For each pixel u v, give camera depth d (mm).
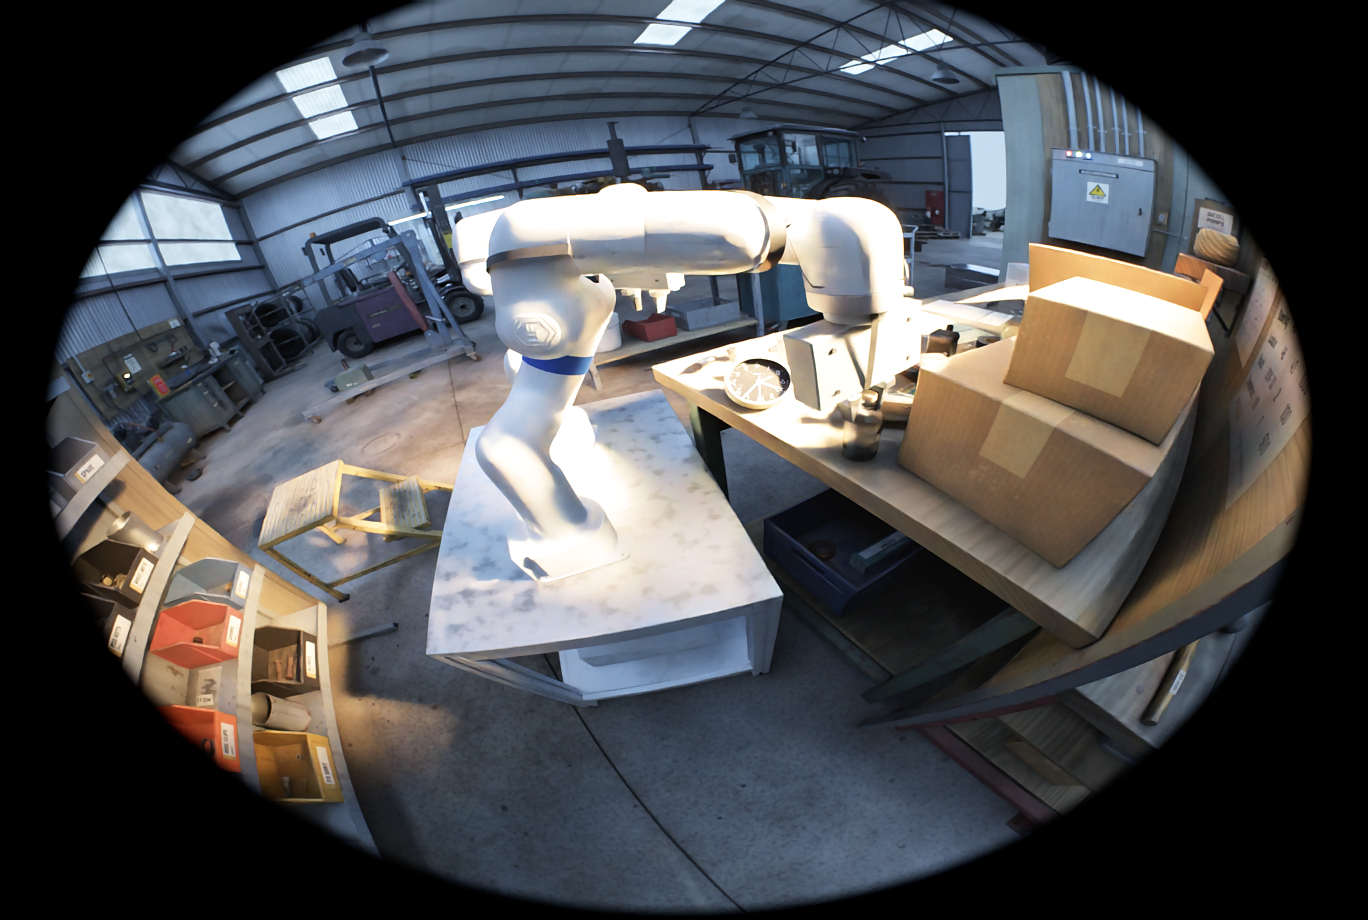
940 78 3281
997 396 272
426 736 733
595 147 7878
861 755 628
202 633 498
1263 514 90
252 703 465
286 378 4735
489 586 535
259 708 473
